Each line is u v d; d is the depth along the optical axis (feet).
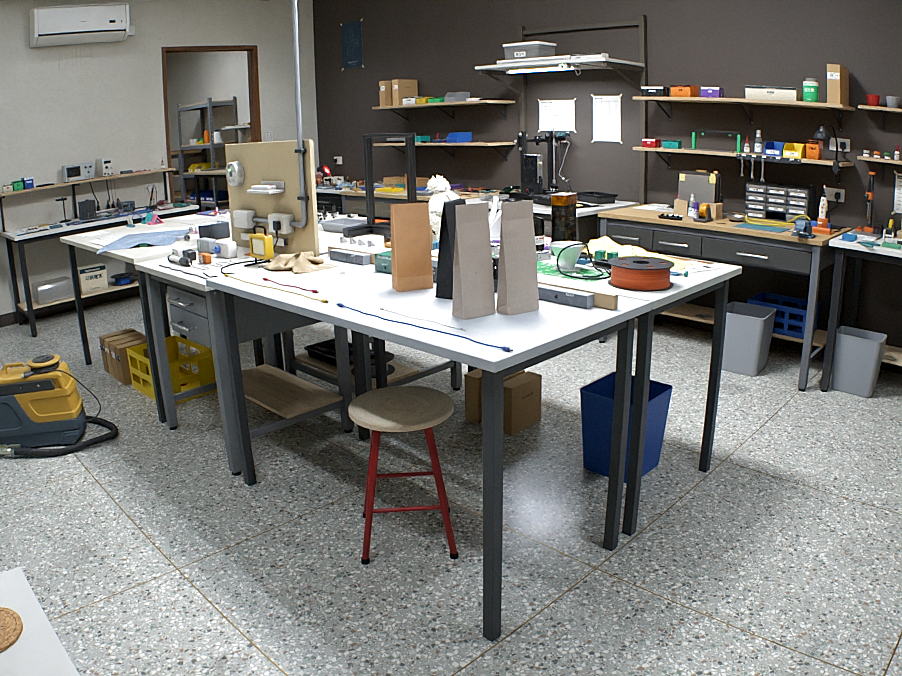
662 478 8.208
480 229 5.689
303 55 20.725
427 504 7.879
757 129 12.070
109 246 10.440
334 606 6.130
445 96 16.340
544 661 5.356
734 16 11.732
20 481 8.268
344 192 17.882
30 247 16.123
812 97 10.413
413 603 6.167
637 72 13.572
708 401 8.039
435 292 6.653
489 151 16.938
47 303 15.760
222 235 10.513
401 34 18.099
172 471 8.682
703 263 7.713
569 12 14.314
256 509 7.801
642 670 5.152
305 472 8.670
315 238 8.674
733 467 8.343
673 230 11.702
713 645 5.336
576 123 14.966
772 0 11.091
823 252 10.480
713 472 8.260
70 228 14.985
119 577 6.427
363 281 7.210
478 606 6.099
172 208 16.893
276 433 9.803
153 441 9.553
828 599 5.683
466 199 15.096
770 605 5.738
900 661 4.721
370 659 5.445
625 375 6.262
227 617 5.933
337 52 20.166
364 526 7.455
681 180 12.059
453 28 16.766
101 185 17.195
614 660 5.300
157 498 8.001
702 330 13.945
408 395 7.013
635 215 12.230
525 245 5.789
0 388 8.835
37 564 6.516
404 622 5.908
